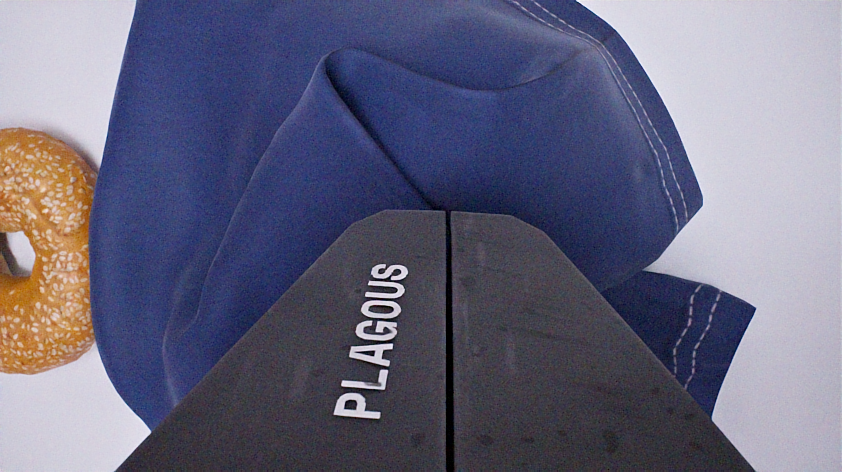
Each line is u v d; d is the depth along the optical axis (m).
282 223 0.157
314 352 0.076
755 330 0.189
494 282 0.090
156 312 0.196
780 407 0.191
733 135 0.182
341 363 0.075
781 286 0.186
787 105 0.179
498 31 0.151
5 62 0.211
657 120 0.179
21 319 0.196
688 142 0.185
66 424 0.229
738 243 0.187
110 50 0.205
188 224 0.197
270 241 0.159
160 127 0.192
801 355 0.188
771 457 0.194
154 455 0.062
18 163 0.189
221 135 0.190
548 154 0.144
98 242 0.190
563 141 0.145
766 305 0.188
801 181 0.181
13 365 0.200
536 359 0.076
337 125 0.140
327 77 0.139
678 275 0.190
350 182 0.148
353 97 0.148
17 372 0.205
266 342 0.078
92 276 0.191
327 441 0.065
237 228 0.161
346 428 0.066
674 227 0.176
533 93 0.133
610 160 0.157
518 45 0.146
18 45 0.210
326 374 0.073
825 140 0.178
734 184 0.184
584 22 0.179
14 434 0.234
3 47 0.210
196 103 0.189
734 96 0.181
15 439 0.234
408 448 0.064
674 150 0.180
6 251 0.222
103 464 0.229
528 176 0.144
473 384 0.072
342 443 0.065
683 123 0.184
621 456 0.064
